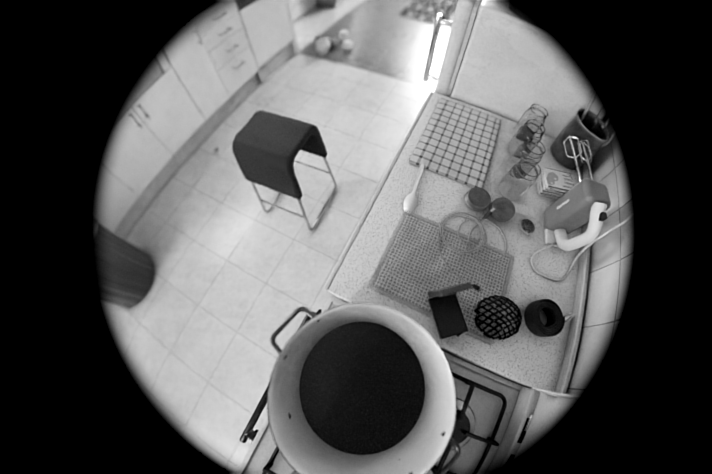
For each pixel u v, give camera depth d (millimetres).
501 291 552
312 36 2618
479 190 638
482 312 533
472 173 682
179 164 1827
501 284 558
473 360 495
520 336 512
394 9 2940
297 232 1599
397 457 388
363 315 486
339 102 2108
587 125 644
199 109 1717
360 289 559
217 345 1312
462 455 454
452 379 381
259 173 1174
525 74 642
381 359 491
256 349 1309
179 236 1590
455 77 773
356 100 2118
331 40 2413
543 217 633
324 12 2907
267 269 1498
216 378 1239
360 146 1895
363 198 1703
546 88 641
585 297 513
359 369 484
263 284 1460
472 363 553
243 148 1081
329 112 2055
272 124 1109
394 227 622
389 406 455
